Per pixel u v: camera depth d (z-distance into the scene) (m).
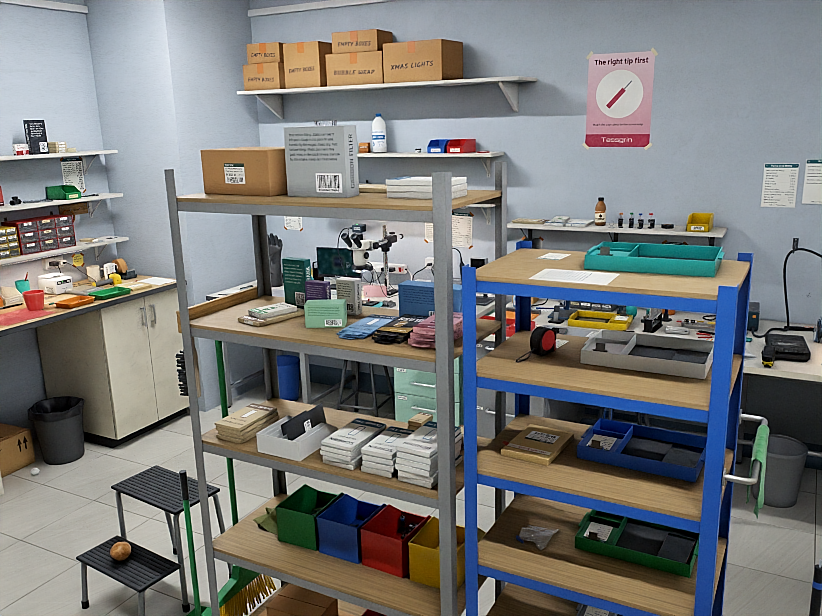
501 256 2.094
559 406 3.915
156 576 2.761
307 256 5.152
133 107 4.574
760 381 3.919
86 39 4.604
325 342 2.013
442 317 1.813
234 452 2.278
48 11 4.366
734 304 1.486
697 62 3.713
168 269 4.755
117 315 4.240
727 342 1.509
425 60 4.085
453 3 4.239
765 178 3.684
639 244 1.904
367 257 4.316
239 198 2.070
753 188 3.723
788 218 3.680
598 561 1.917
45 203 4.241
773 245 3.740
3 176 4.217
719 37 3.641
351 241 4.282
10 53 4.188
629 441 1.996
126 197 4.786
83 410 4.420
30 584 3.106
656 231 3.781
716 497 1.594
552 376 1.760
